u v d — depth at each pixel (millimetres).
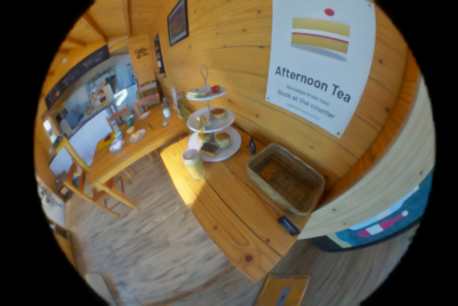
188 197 361
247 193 374
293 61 256
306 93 283
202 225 296
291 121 378
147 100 1299
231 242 261
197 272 614
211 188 389
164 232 862
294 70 271
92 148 1330
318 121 295
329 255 589
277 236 266
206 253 765
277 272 601
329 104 243
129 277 334
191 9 350
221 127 402
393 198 63
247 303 375
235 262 218
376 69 87
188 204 343
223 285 534
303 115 328
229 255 233
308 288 382
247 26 273
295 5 128
